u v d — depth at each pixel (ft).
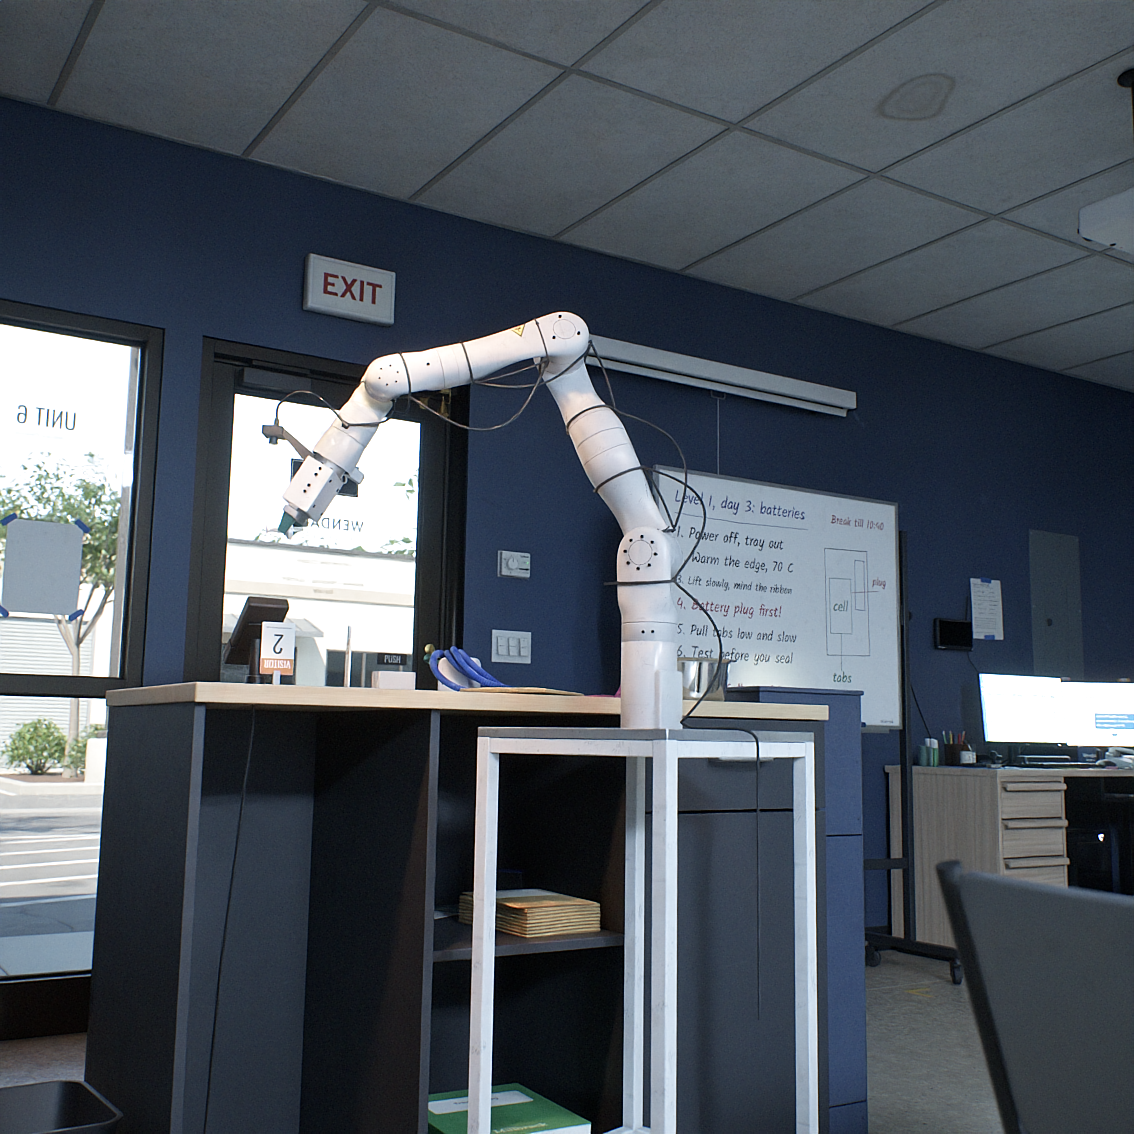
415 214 14.975
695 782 7.887
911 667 18.636
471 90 12.359
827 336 18.458
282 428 6.921
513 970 8.690
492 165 13.974
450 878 8.871
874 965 16.352
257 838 8.170
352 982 7.605
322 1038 7.913
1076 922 2.560
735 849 7.998
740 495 15.159
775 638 15.206
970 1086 10.700
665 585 6.685
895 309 18.395
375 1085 7.211
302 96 12.531
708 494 14.893
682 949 7.694
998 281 17.217
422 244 14.981
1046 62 11.685
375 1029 7.277
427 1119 6.761
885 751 18.159
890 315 18.657
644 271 16.750
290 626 7.102
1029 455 20.663
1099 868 19.188
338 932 7.849
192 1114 7.765
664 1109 5.601
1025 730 18.781
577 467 15.823
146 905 6.758
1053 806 16.925
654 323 16.744
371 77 12.147
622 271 16.552
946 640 18.960
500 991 8.812
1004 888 2.731
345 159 13.887
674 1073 5.669
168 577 12.944
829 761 9.504
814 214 15.133
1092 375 21.503
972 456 19.897
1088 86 12.098
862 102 12.468
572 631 15.514
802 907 6.687
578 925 7.660
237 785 8.138
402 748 7.307
